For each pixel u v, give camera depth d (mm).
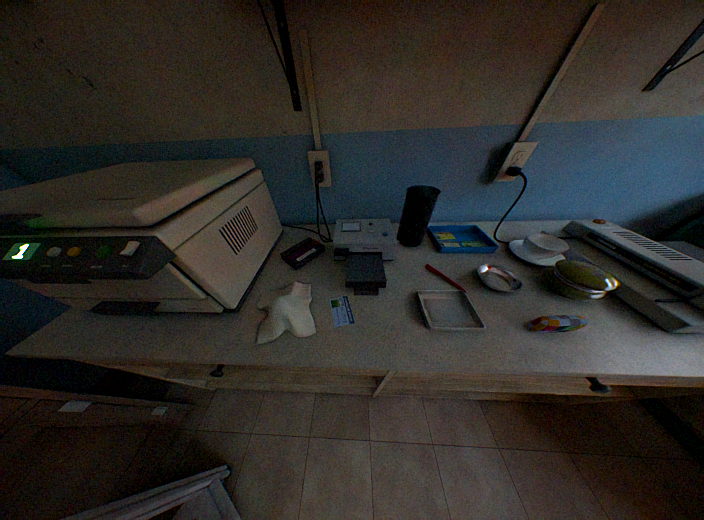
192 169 422
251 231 492
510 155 521
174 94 477
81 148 586
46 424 452
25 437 424
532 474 672
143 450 660
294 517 623
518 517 604
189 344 381
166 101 488
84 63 441
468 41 392
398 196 665
